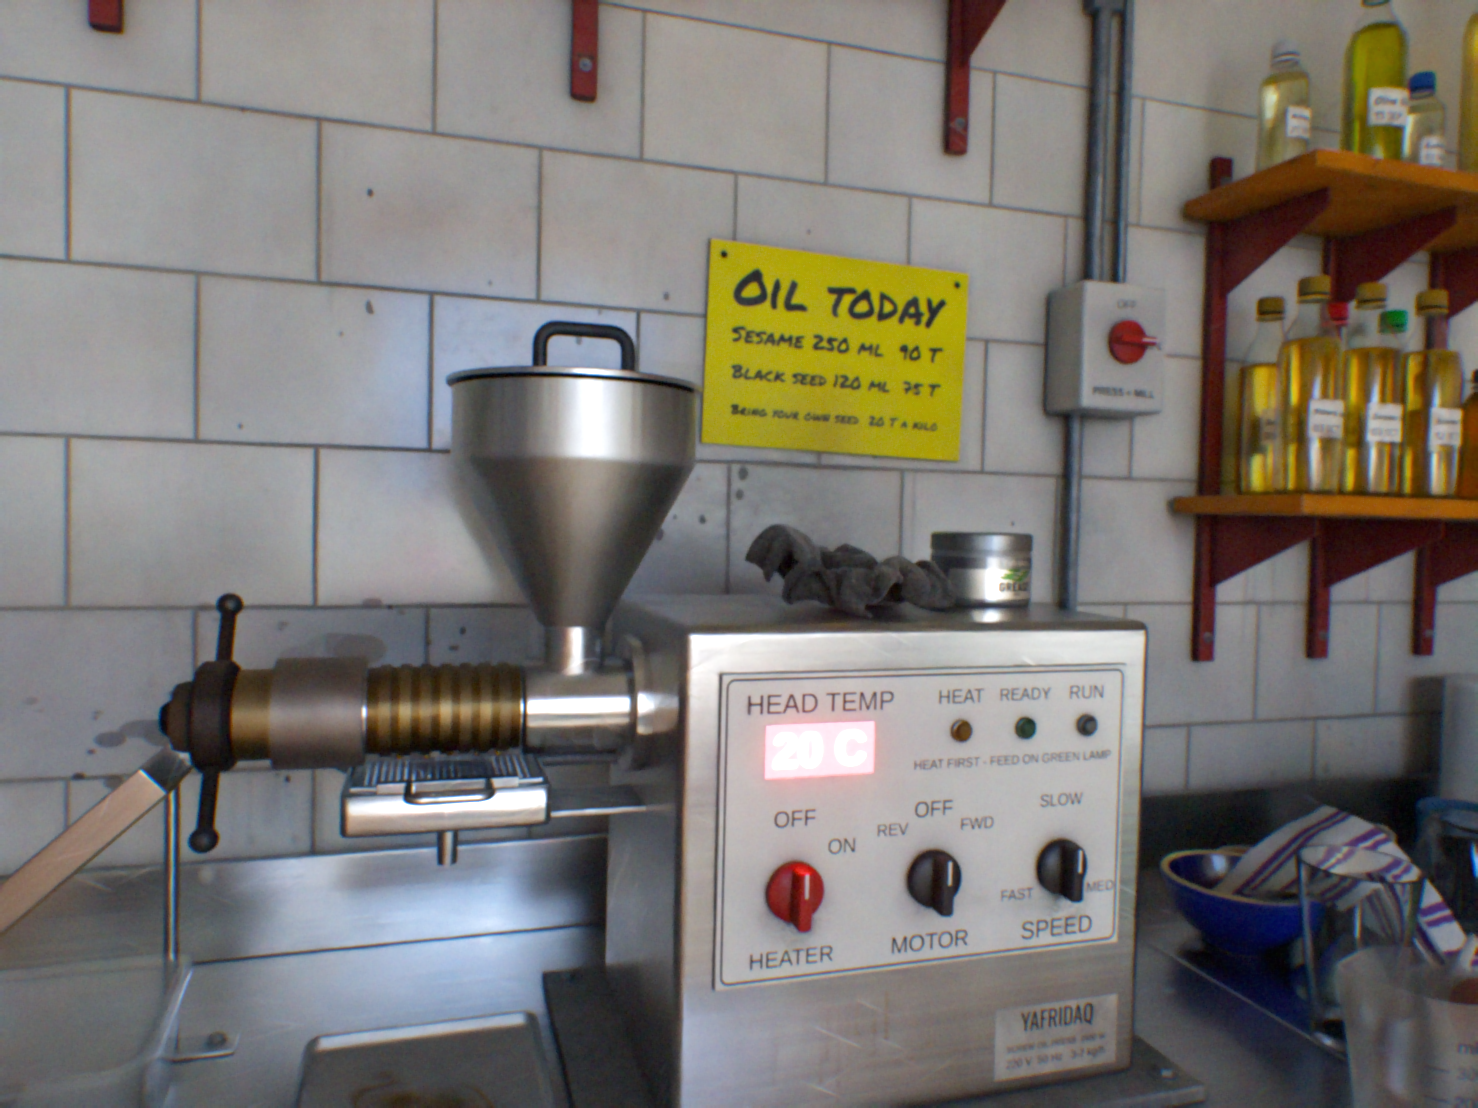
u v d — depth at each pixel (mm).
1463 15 1322
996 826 682
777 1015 644
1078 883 676
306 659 665
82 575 874
